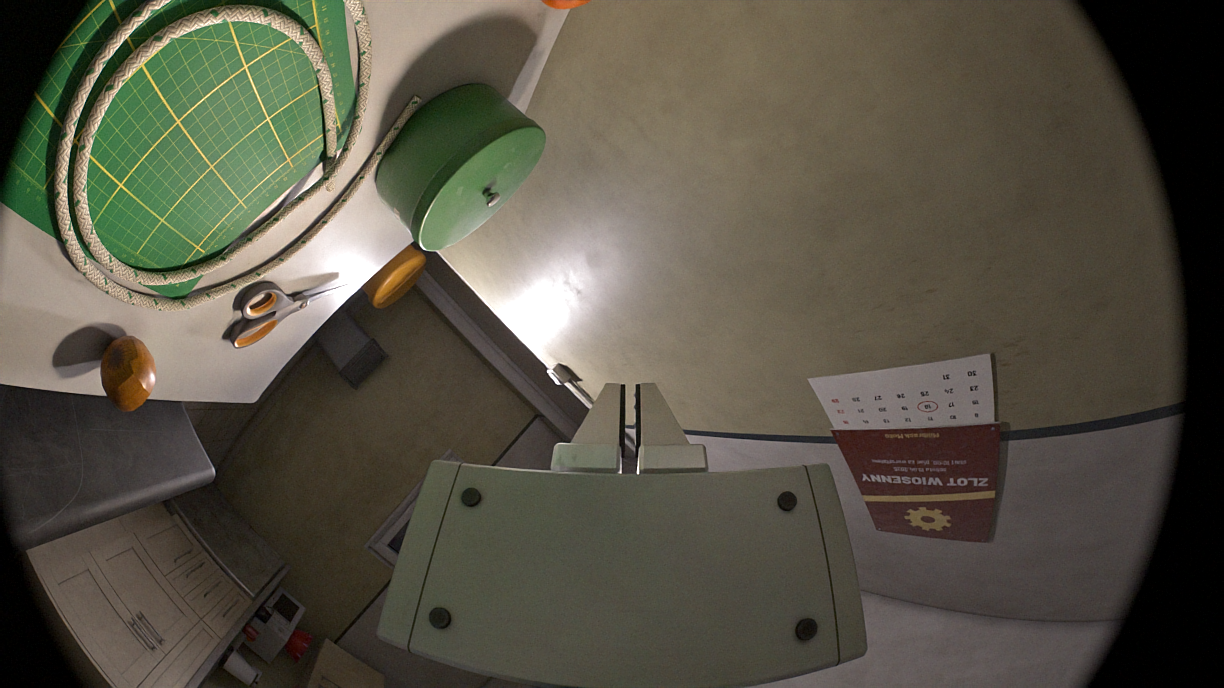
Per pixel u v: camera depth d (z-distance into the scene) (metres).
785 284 0.400
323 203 0.258
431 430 2.173
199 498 1.133
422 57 0.203
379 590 1.809
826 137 0.235
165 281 0.116
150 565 0.468
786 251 0.365
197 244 0.138
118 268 0.068
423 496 0.098
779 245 0.367
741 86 0.255
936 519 0.409
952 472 0.331
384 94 0.209
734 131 0.300
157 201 0.082
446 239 0.399
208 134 0.092
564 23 0.299
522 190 0.628
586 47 0.316
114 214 0.052
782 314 0.438
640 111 0.352
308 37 0.100
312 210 0.251
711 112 0.299
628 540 0.084
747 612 0.064
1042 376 0.147
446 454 2.191
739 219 0.382
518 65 0.314
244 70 0.084
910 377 0.327
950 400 0.287
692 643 0.061
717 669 0.055
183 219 0.112
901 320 0.297
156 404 0.172
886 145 0.195
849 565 0.065
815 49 0.178
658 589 0.073
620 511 0.091
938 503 0.387
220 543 1.070
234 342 0.242
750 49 0.217
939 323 0.255
